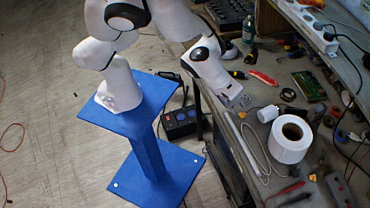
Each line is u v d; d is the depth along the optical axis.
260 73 1.193
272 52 1.245
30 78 2.539
